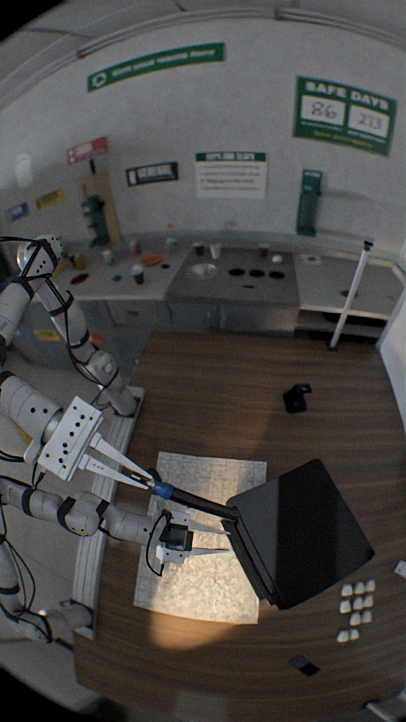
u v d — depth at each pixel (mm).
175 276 1315
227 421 962
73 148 961
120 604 443
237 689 224
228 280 1286
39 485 1249
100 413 335
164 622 424
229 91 793
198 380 1092
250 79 727
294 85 735
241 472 820
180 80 720
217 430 934
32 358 1836
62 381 1912
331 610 462
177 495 360
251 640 397
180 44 506
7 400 246
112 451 335
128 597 470
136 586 504
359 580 529
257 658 340
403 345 1009
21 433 1359
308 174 1148
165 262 1436
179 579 545
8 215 1239
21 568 739
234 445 894
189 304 1249
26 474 1277
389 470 806
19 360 2050
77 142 938
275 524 578
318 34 412
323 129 924
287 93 781
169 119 921
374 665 235
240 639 400
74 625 262
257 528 570
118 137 973
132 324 1397
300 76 680
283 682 246
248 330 1357
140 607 451
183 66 642
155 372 1114
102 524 620
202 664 310
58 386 1871
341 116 839
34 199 1194
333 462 846
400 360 1029
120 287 1250
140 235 1534
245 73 696
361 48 428
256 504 618
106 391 775
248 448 887
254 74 699
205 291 1212
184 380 1090
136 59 545
